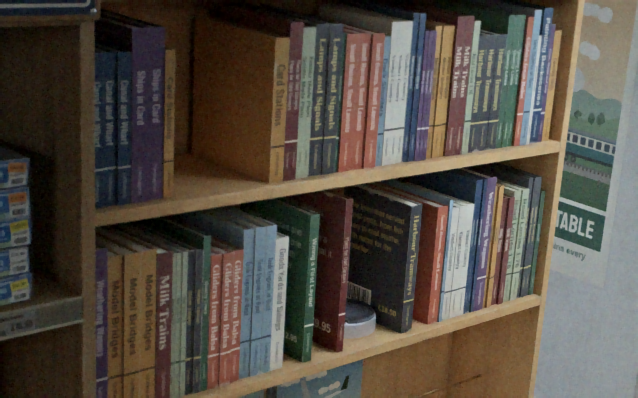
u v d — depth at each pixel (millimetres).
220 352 1892
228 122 1892
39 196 1484
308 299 2003
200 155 1949
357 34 1913
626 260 3615
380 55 1961
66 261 1478
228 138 1899
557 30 2304
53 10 1326
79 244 1454
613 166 3573
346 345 2126
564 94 2348
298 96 1858
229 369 1917
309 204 2058
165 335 1802
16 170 1374
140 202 1699
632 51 3455
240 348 1928
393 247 2173
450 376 2682
